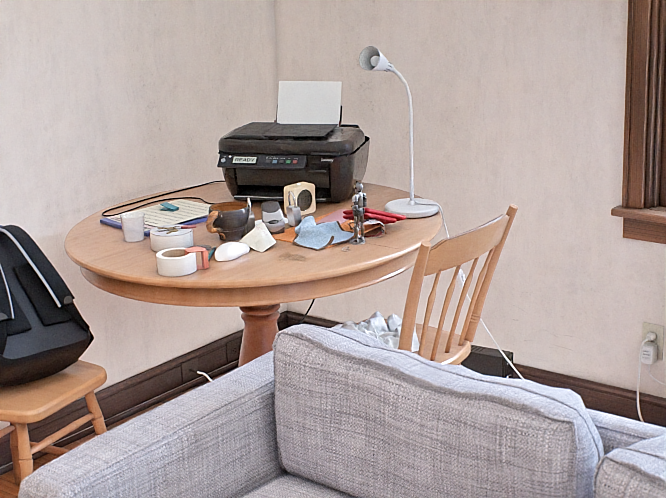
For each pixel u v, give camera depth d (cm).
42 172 418.4
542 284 450.0
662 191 420.9
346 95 481.2
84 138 429.7
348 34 474.1
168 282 361.4
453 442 279.6
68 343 369.3
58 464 281.4
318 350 302.5
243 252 380.8
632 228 422.7
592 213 432.1
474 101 449.0
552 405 272.4
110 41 432.1
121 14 434.1
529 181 443.5
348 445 299.7
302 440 306.4
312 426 303.4
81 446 289.1
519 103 438.7
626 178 419.0
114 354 454.7
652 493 252.2
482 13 439.1
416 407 285.3
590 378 447.4
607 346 440.5
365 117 478.3
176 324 476.4
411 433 286.6
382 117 473.8
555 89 429.5
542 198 442.0
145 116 449.2
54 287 372.0
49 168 420.3
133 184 449.6
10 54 401.9
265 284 360.0
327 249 383.9
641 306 429.4
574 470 267.4
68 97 422.0
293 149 426.6
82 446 288.9
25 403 358.4
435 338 376.0
